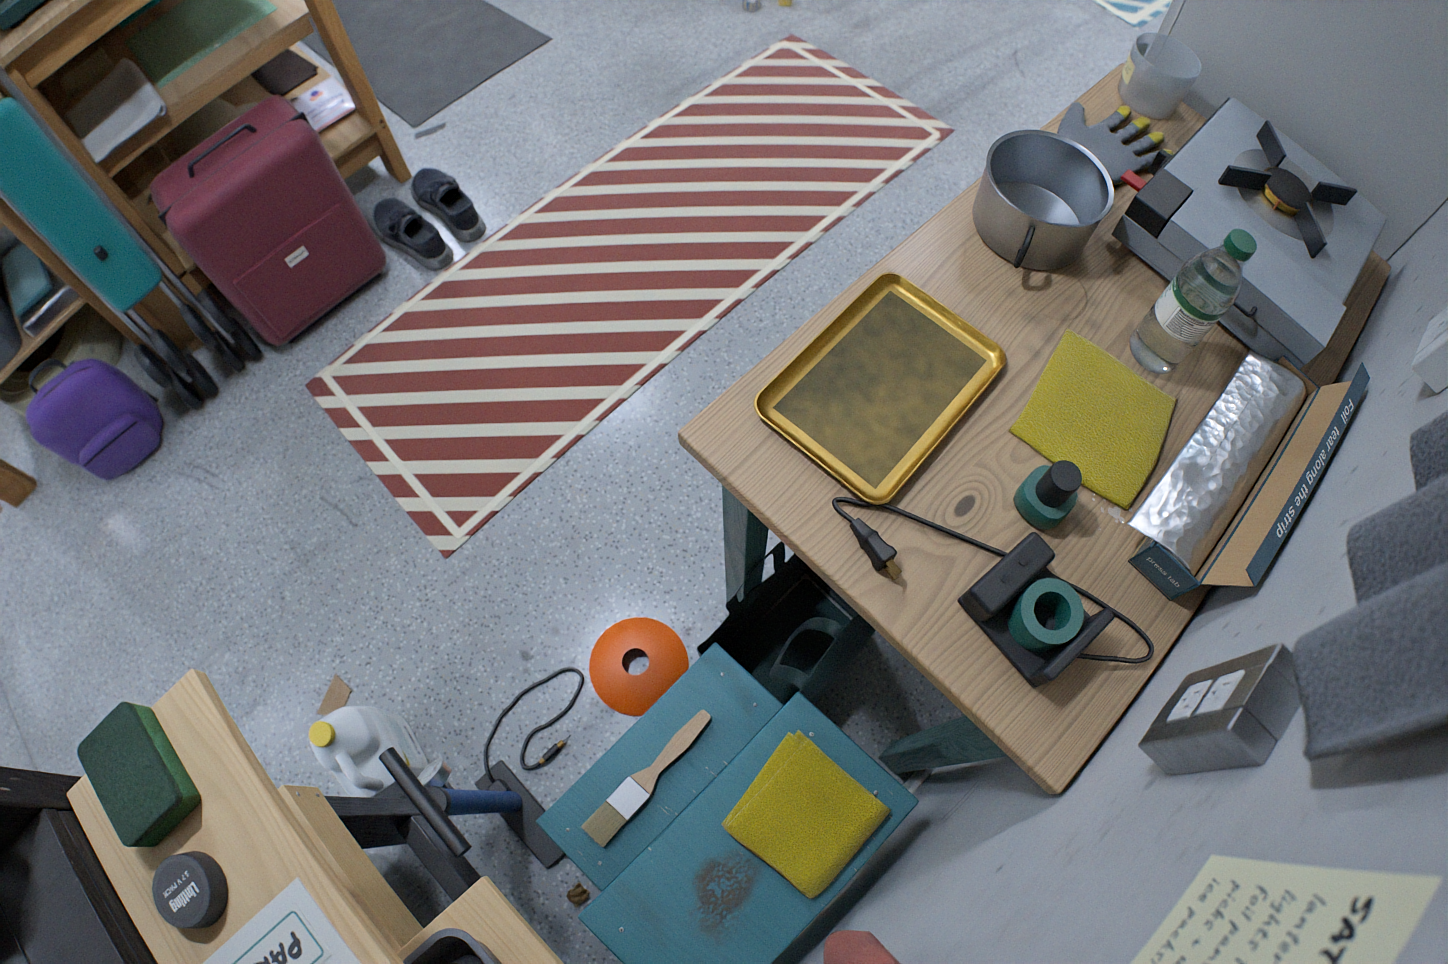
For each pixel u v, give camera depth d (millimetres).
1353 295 838
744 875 890
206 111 1653
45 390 1350
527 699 1424
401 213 1758
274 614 1490
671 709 1181
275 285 1531
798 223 1819
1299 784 334
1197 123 950
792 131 1941
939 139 1928
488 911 751
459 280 1781
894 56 2070
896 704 1406
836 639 1244
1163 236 788
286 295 1574
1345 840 267
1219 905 314
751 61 2056
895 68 2049
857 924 854
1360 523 350
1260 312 746
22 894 423
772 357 806
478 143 1966
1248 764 393
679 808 1125
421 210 1880
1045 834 606
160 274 1387
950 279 841
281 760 1378
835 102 1984
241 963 440
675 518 1552
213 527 1565
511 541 1541
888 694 1414
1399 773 264
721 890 883
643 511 1559
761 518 757
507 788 1323
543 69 2076
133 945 432
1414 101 746
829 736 950
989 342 797
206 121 1653
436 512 1561
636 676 1386
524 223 1841
